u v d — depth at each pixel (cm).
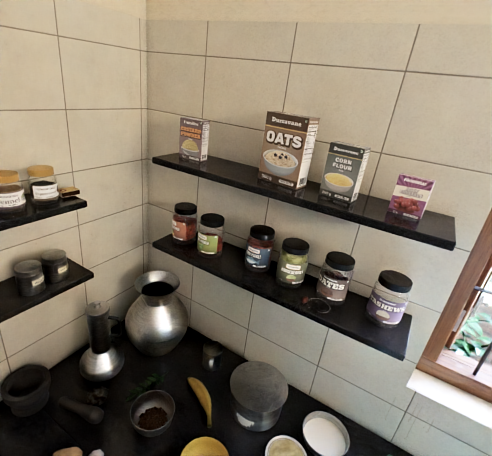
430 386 101.9
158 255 147.2
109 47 103.2
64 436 100.9
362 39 79.1
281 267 97.4
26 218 81.5
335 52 83.1
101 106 107.2
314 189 88.9
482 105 70.8
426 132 77.8
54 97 93.7
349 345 107.5
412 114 78.2
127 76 112.1
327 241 100.3
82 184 110.2
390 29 75.5
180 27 105.2
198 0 99.7
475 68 69.5
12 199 81.0
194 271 137.4
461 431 95.8
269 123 86.6
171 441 102.9
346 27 80.1
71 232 112.4
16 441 98.1
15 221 79.5
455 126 74.4
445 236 67.3
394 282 82.2
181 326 128.9
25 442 98.1
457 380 101.5
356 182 78.9
